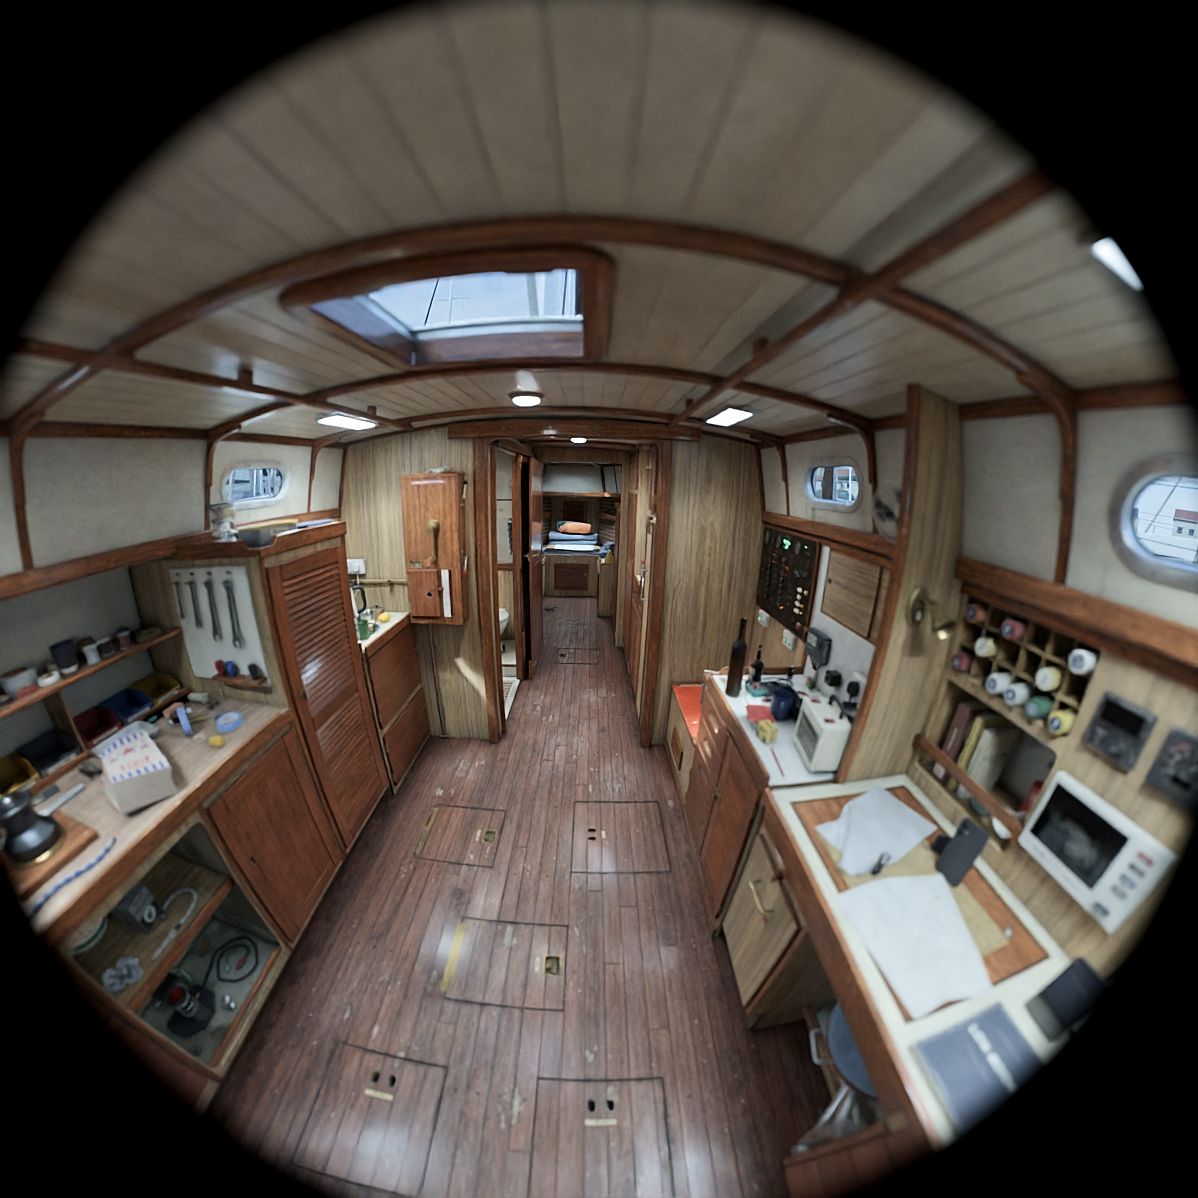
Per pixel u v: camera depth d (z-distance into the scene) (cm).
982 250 25.3
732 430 174.7
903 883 65.4
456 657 242.0
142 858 53.7
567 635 449.7
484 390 138.3
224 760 86.4
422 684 247.8
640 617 276.9
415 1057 79.5
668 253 45.9
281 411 108.3
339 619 153.5
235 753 90.9
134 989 44.8
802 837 84.4
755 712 134.2
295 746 120.5
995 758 76.4
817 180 25.3
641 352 93.4
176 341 47.6
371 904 133.7
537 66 16.3
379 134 21.1
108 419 64.1
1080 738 47.3
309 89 14.4
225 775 85.6
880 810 88.8
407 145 23.5
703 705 171.6
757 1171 49.6
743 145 23.2
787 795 99.6
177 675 118.3
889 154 19.0
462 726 256.7
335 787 143.8
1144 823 31.4
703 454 206.7
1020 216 18.5
